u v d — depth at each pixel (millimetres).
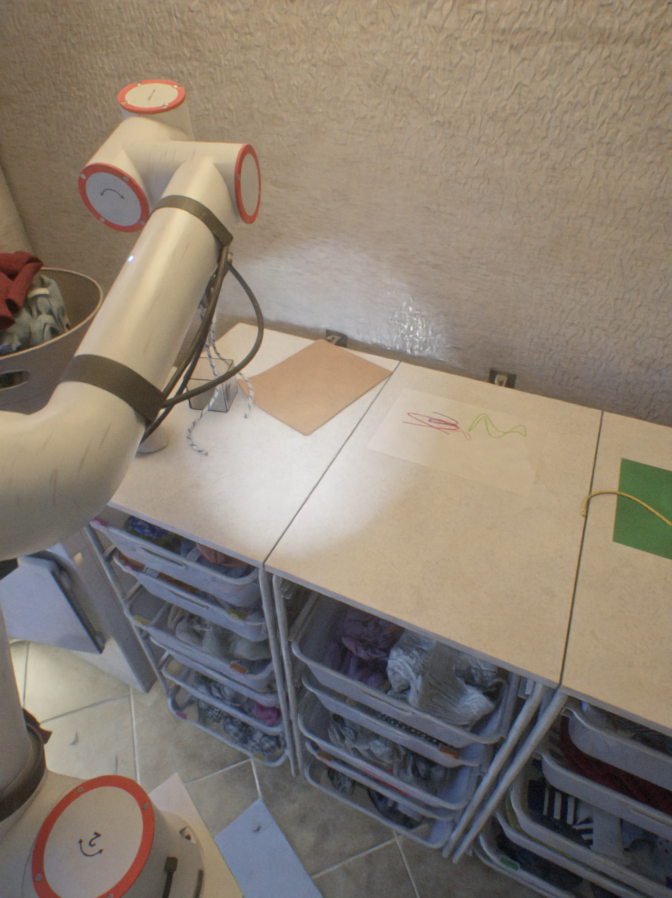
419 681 906
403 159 1054
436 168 1039
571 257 1033
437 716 897
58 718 1635
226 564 941
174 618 1260
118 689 1701
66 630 1414
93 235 1539
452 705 913
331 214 1189
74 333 1094
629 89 848
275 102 1092
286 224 1251
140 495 902
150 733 1603
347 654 1037
